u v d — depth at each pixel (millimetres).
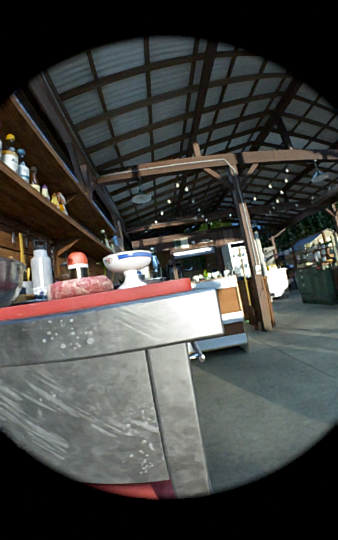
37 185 824
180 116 2762
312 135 3831
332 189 4984
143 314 158
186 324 158
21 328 154
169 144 3227
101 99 2059
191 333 157
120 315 157
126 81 2012
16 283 312
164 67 1870
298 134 3810
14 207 758
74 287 217
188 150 3465
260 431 965
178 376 172
